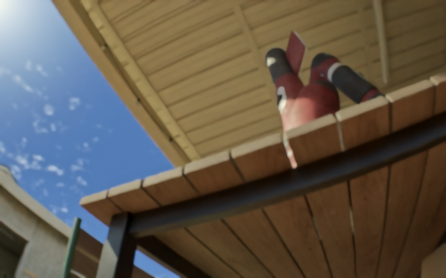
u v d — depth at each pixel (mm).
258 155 390
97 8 1930
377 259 709
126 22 2046
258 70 2394
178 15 2044
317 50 2279
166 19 2074
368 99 768
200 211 422
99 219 501
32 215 3691
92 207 474
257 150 384
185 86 2467
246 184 424
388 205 503
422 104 336
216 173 413
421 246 707
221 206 412
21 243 4118
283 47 2257
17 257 4590
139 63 2291
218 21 2094
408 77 2495
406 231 600
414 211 539
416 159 412
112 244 426
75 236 613
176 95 2522
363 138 375
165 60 2290
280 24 2124
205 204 429
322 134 367
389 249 667
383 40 2125
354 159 367
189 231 536
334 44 2241
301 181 383
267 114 2708
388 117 350
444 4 1908
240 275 707
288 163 403
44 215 3701
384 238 610
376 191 465
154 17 2040
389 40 2204
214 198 430
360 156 366
